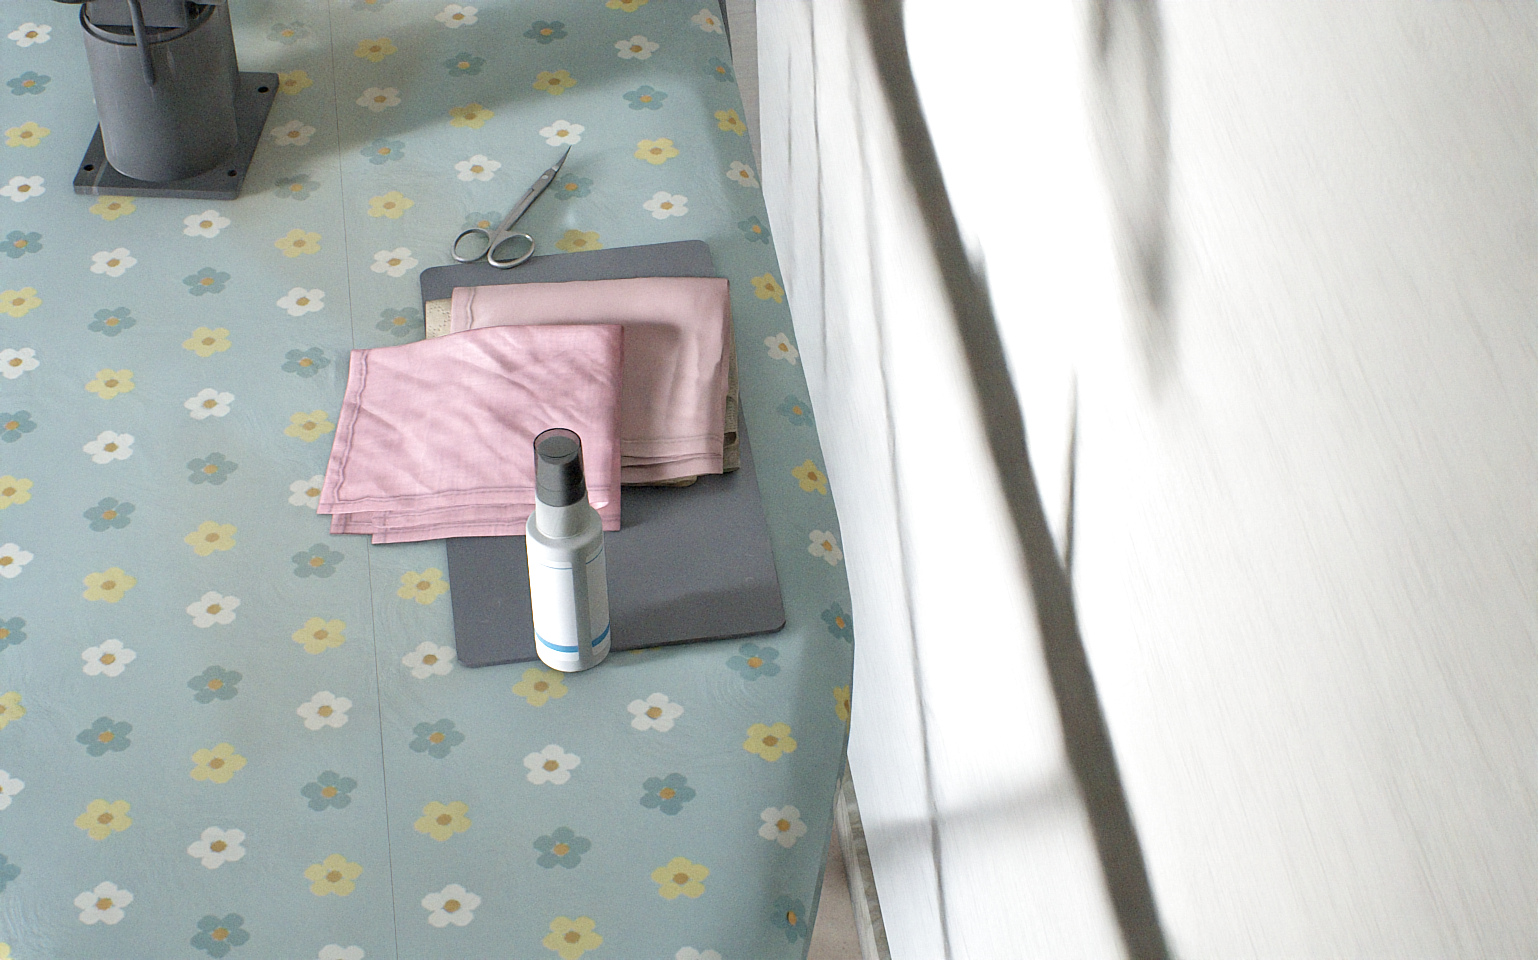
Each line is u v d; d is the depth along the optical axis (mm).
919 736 1981
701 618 1368
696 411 1441
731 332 1497
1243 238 1026
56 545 1416
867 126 1903
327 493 1433
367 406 1474
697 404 1444
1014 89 1404
